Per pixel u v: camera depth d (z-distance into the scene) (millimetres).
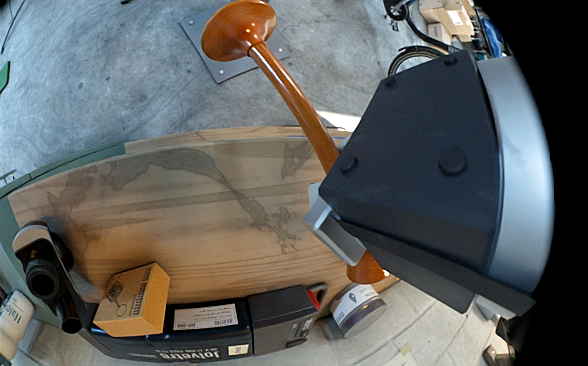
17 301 142
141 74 696
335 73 838
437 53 308
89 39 473
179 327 179
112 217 147
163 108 813
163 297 158
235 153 143
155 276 161
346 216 51
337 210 53
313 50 758
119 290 147
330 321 304
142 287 144
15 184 163
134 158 129
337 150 93
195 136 542
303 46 743
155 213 154
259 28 81
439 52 292
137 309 121
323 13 616
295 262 213
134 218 152
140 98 758
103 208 142
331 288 262
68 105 638
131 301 131
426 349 161
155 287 153
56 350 176
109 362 209
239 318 191
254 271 207
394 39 671
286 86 89
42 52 345
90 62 560
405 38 644
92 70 592
